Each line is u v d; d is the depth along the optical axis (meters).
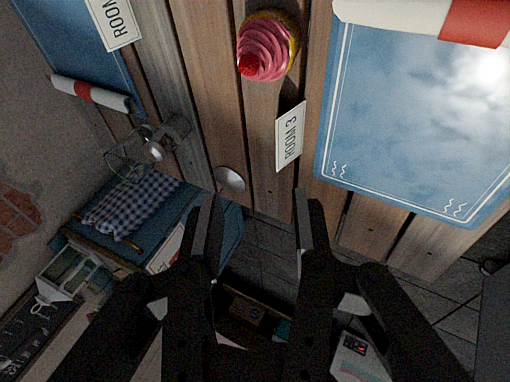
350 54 0.302
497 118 0.281
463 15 0.217
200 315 0.103
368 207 0.463
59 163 1.293
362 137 0.368
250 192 0.598
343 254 2.102
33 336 0.950
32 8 0.485
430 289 1.915
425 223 0.431
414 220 0.437
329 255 0.117
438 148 0.331
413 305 0.100
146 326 0.126
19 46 1.024
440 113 0.303
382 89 0.313
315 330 0.093
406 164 0.366
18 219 1.218
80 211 1.461
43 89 1.137
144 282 0.118
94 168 1.462
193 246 0.129
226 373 0.093
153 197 1.413
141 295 0.114
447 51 0.261
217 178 0.602
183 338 0.096
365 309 0.114
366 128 0.356
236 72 0.398
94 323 0.109
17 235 1.236
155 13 0.385
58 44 0.524
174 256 0.498
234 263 3.321
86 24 0.453
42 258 1.374
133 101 0.540
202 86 0.441
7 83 1.029
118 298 0.115
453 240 0.429
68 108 1.247
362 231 0.514
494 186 0.333
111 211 1.341
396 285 0.106
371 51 0.290
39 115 1.155
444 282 1.794
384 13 0.239
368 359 2.863
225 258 2.139
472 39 0.226
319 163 0.435
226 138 0.504
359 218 0.492
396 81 0.300
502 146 0.298
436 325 2.215
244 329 3.665
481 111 0.283
